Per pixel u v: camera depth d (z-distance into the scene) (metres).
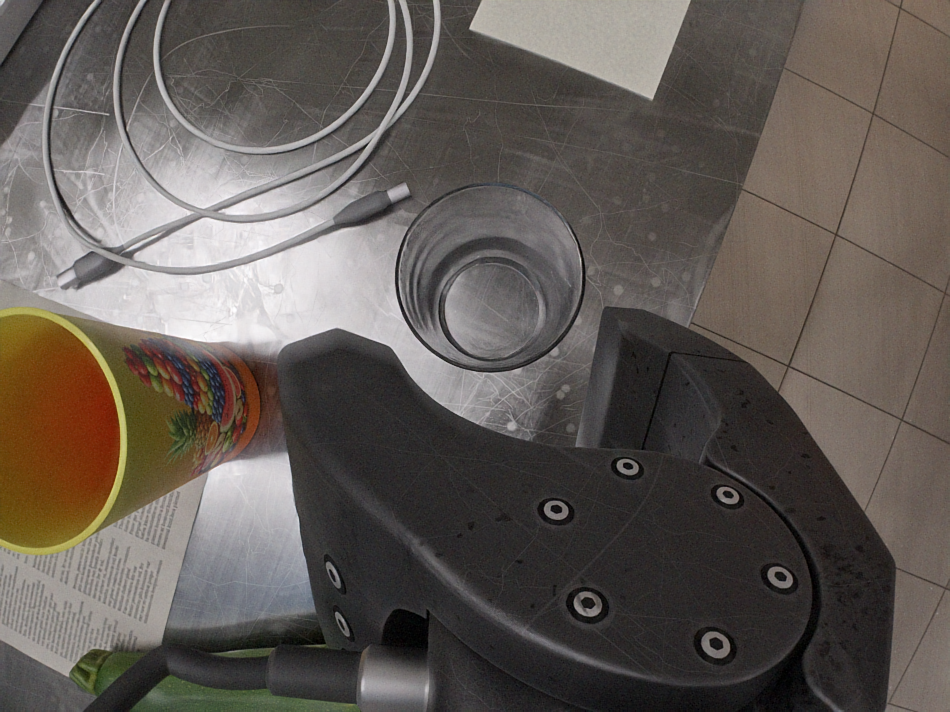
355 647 0.114
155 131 0.294
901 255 1.139
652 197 0.283
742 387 0.115
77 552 0.301
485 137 0.286
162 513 0.298
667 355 0.130
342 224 0.291
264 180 0.292
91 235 0.297
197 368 0.232
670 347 0.132
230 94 0.292
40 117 0.298
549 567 0.075
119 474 0.168
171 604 0.300
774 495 0.088
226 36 0.291
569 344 0.287
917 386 1.144
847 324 1.149
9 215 0.300
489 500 0.085
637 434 0.146
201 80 0.292
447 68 0.286
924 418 1.144
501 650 0.071
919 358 1.142
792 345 1.157
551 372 0.287
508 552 0.077
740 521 0.083
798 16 0.276
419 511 0.082
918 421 1.145
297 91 0.290
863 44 1.130
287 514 0.295
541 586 0.073
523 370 0.288
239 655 0.273
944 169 1.128
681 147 0.281
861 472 1.155
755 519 0.084
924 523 1.149
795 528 0.083
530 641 0.067
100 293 0.298
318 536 0.109
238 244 0.293
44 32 0.297
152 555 0.299
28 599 0.304
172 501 0.298
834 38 1.133
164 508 0.298
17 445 0.206
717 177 0.281
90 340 0.168
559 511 0.083
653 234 0.283
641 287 0.284
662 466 0.093
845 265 1.146
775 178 1.150
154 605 0.300
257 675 0.088
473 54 0.285
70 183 0.297
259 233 0.293
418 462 0.091
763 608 0.070
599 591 0.072
